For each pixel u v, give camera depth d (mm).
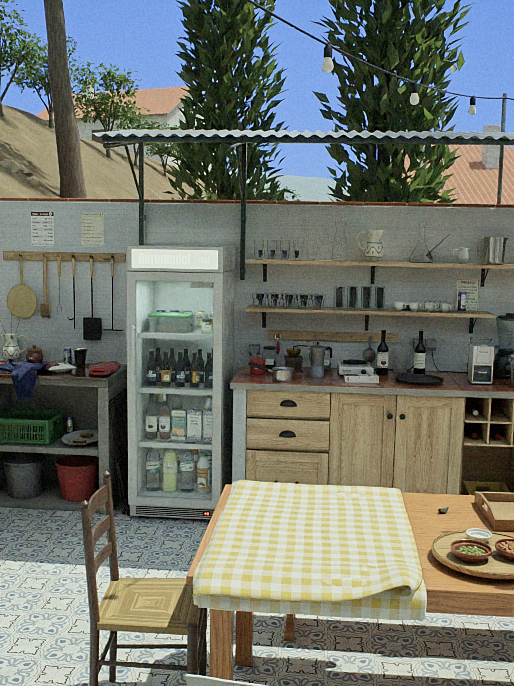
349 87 7382
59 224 5244
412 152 7426
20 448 4974
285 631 3438
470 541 2502
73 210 5222
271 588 2289
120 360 5334
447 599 2374
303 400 4656
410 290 5088
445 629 3556
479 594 2282
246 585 2300
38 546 4425
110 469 4941
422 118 7610
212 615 2428
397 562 2445
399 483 4671
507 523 2758
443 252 5035
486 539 2538
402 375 4876
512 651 3369
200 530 4720
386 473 4670
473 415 4723
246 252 5153
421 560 2501
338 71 7368
